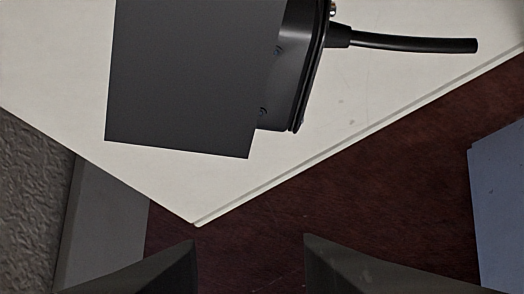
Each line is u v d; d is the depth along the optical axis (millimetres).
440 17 475
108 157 556
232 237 2180
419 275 191
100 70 507
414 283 184
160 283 206
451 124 1901
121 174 566
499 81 1815
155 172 564
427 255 2206
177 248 234
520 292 1699
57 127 539
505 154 1866
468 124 1899
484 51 490
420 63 497
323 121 529
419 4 470
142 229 967
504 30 480
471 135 1921
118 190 966
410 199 2067
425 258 2214
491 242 1791
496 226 1800
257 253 2220
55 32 489
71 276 881
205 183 569
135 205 974
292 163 555
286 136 539
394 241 2172
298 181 2036
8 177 900
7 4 477
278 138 540
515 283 1714
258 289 2322
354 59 496
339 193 2060
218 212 589
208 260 2245
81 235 909
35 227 899
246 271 2271
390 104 519
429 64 497
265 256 2227
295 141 541
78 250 899
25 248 881
